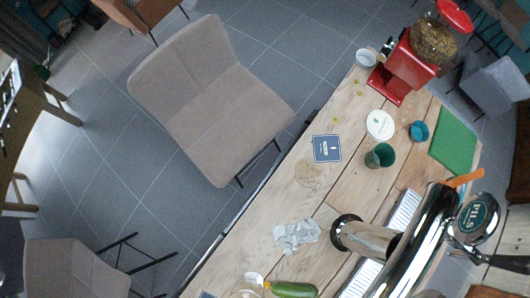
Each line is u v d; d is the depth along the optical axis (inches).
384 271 11.15
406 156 26.53
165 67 28.88
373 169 25.76
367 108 27.93
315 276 23.44
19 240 42.41
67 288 28.56
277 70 71.03
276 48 73.13
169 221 60.43
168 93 32.68
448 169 25.87
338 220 24.44
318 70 71.16
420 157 26.49
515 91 41.14
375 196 25.44
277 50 72.93
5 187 37.79
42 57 71.27
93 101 69.54
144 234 59.35
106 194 61.79
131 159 64.43
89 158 64.46
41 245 23.21
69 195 61.28
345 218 24.39
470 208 8.58
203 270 23.51
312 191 25.60
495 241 57.17
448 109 28.20
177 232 59.77
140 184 62.70
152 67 27.12
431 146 26.38
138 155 64.72
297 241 23.16
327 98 68.86
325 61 72.05
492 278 47.53
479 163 64.36
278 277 23.43
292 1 79.13
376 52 30.10
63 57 76.56
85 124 67.42
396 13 79.60
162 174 63.46
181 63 31.19
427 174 25.98
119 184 62.61
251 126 36.56
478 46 78.76
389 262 11.33
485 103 55.16
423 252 10.16
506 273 42.16
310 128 27.25
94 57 74.81
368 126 26.40
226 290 23.01
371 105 28.04
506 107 47.73
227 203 61.79
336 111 27.78
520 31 52.19
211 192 62.43
